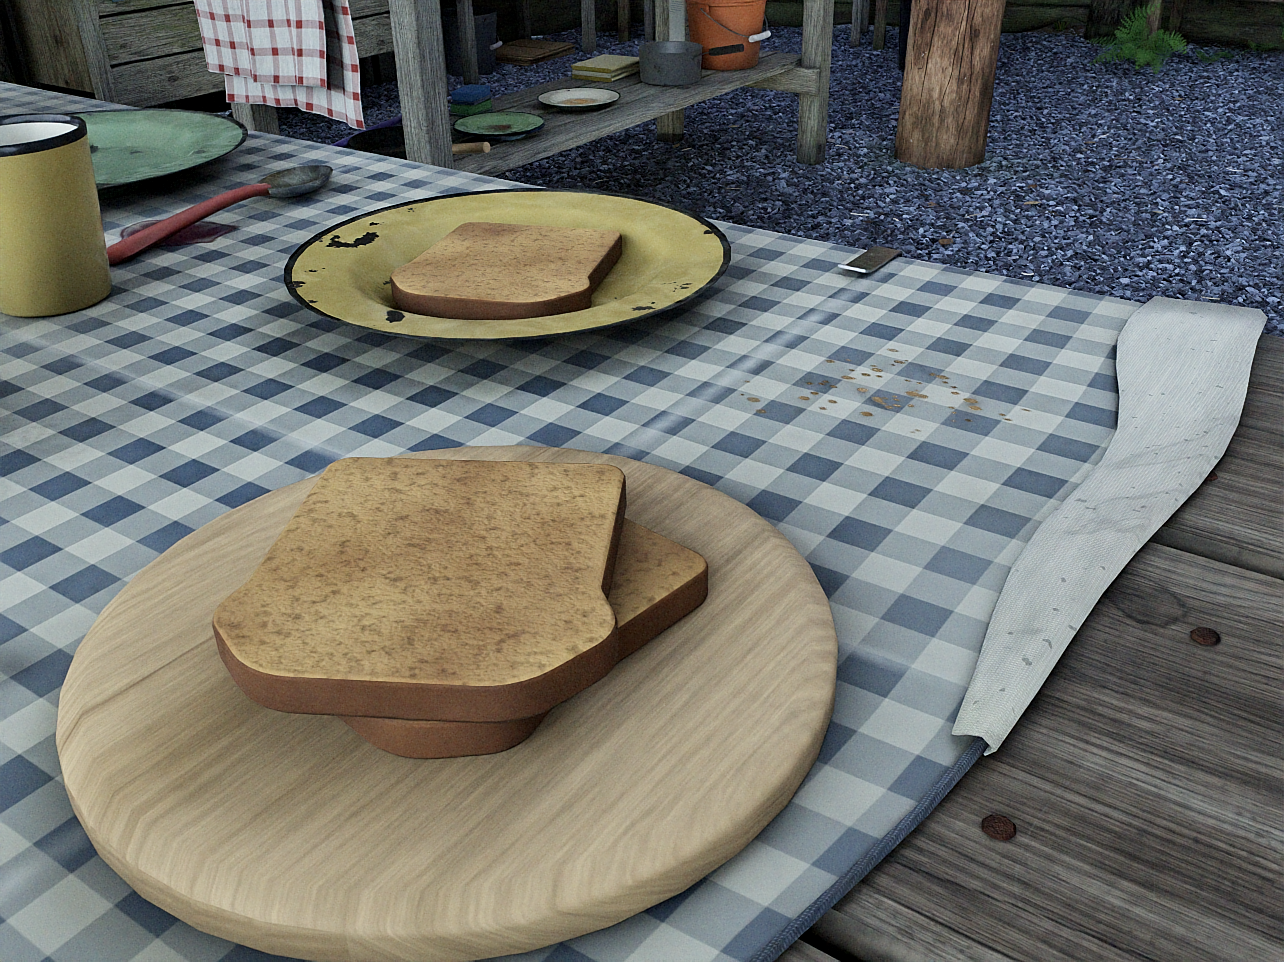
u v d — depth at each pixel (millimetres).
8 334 593
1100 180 3385
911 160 3550
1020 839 300
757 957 264
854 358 549
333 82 2234
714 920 277
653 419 500
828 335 572
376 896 263
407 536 342
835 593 390
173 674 331
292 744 306
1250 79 4477
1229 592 389
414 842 276
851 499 441
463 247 635
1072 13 5264
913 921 278
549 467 376
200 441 491
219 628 307
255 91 2360
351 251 634
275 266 673
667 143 3821
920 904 283
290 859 273
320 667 291
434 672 289
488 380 537
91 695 324
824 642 341
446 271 604
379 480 371
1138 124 3926
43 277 599
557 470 374
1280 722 335
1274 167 3454
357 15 4018
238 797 290
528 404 515
